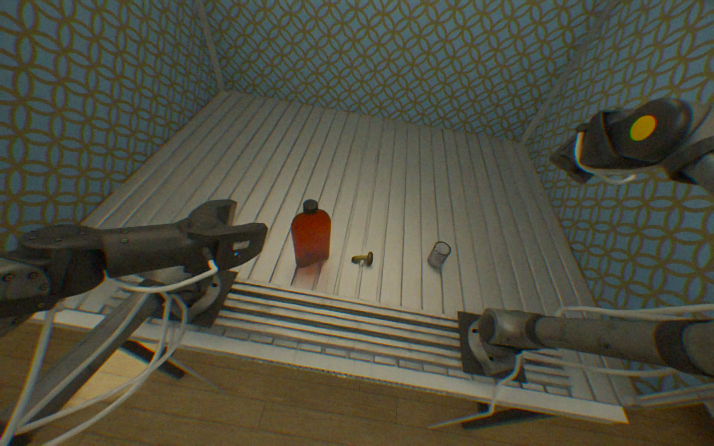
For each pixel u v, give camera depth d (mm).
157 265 376
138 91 840
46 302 284
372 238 809
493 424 1069
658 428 1372
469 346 595
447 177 1056
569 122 984
